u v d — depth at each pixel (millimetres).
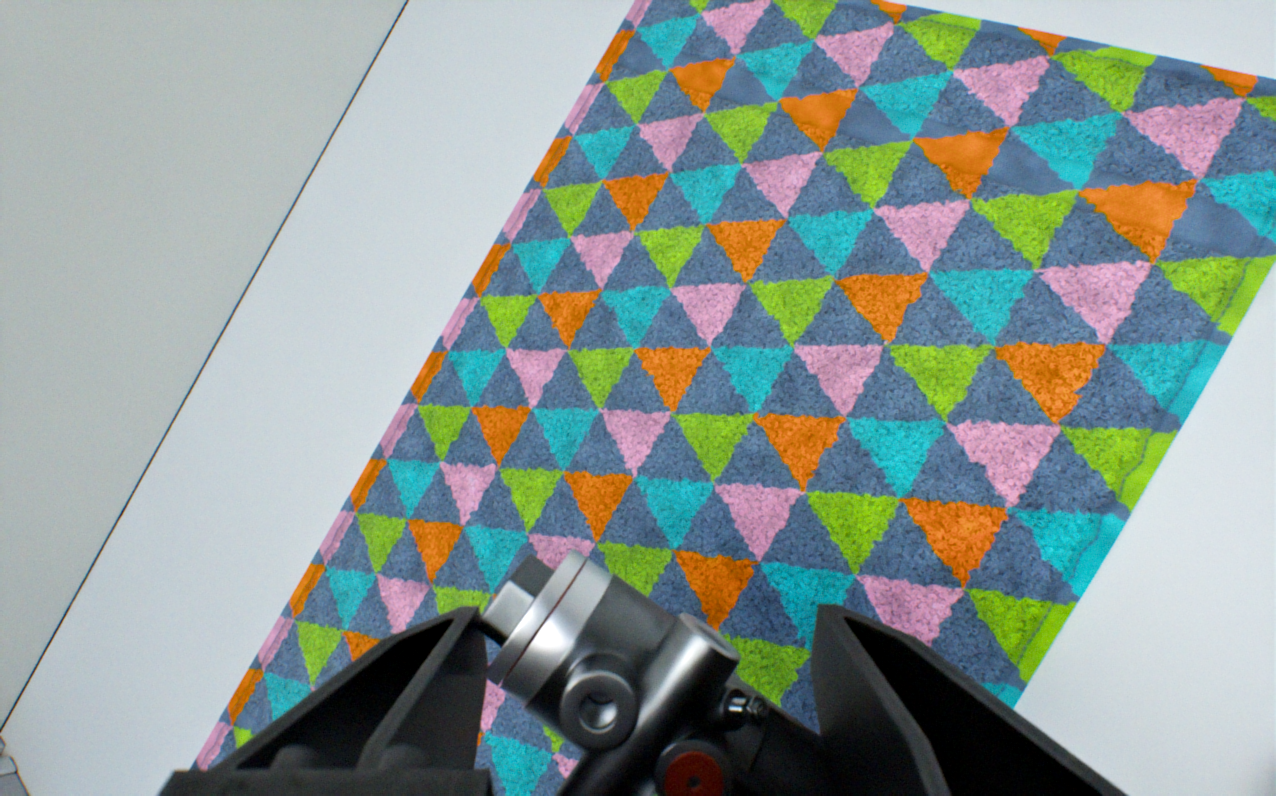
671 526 325
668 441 336
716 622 305
